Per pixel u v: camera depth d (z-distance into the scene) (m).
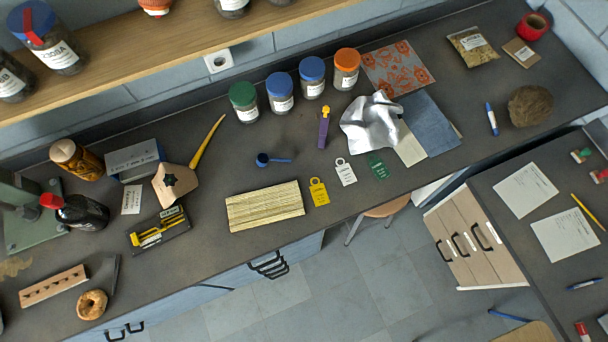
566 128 1.403
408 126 1.143
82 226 0.957
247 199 1.055
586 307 1.078
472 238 1.420
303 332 1.740
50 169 1.113
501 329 1.727
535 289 1.115
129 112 1.105
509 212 1.197
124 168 1.033
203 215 1.048
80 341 1.203
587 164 1.258
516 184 1.234
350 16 1.136
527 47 1.249
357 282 1.825
